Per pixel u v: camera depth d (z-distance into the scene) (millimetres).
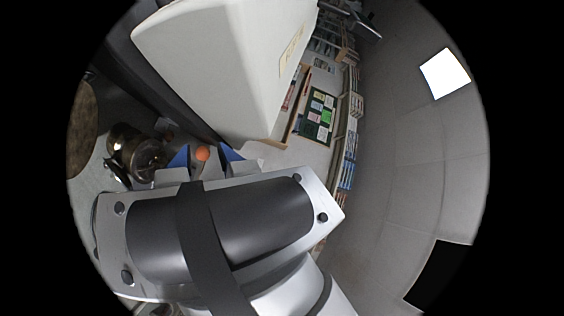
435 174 455
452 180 267
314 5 98
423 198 523
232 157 82
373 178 1238
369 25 91
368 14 1280
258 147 1705
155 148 90
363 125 1704
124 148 61
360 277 721
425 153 595
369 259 776
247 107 86
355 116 1787
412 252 396
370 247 856
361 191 1373
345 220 1448
